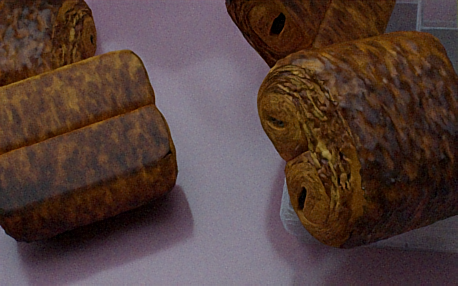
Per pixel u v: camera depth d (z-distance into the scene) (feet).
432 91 1.388
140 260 1.622
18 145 1.620
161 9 1.967
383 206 1.309
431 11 1.887
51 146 1.612
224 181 1.699
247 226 1.640
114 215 1.681
